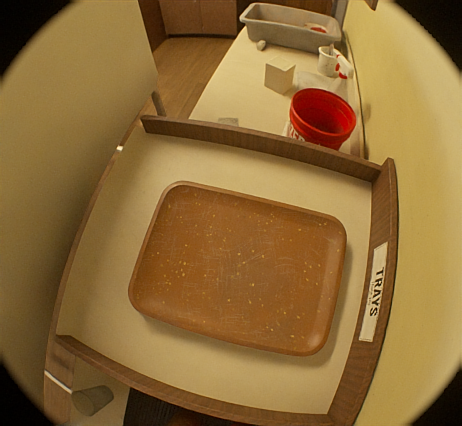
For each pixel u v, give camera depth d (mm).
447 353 181
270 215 532
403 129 465
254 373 441
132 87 860
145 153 634
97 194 1831
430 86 317
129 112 912
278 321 456
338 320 473
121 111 856
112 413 532
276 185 588
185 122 585
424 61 318
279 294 475
